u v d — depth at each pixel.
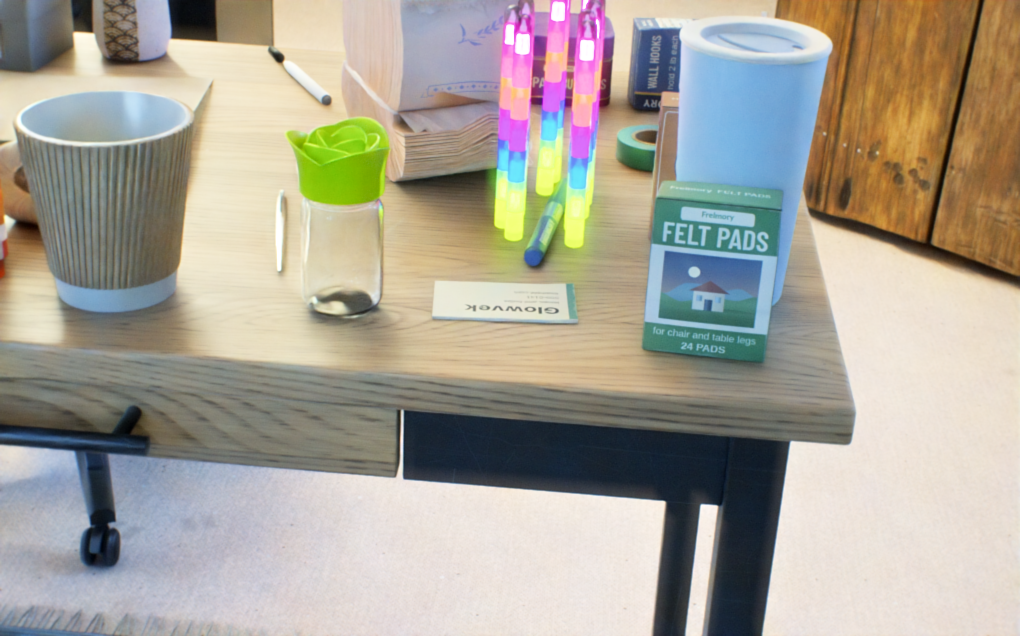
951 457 2.284
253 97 1.284
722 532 0.924
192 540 1.996
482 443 0.919
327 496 2.106
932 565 2.028
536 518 2.082
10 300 0.917
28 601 1.864
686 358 0.892
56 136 0.923
